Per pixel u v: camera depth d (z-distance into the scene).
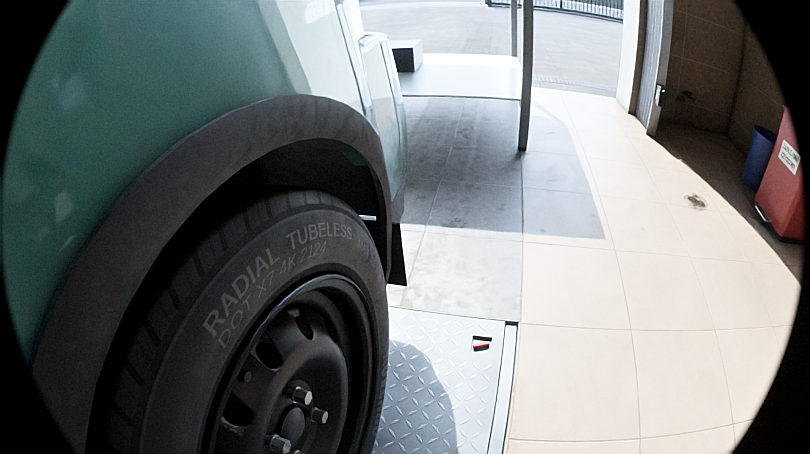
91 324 0.089
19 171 0.063
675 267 0.884
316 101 0.264
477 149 1.531
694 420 0.510
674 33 1.401
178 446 0.161
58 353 0.072
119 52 0.100
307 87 0.263
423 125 1.773
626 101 1.845
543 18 6.028
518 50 3.212
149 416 0.148
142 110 0.118
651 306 0.795
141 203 0.116
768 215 0.929
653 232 1.018
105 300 0.097
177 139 0.141
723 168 1.313
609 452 0.525
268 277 0.270
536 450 0.570
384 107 0.513
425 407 0.684
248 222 0.257
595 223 1.086
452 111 1.901
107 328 0.097
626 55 1.749
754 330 0.625
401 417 0.670
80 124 0.087
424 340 0.822
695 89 1.554
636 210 1.118
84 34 0.080
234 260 0.235
